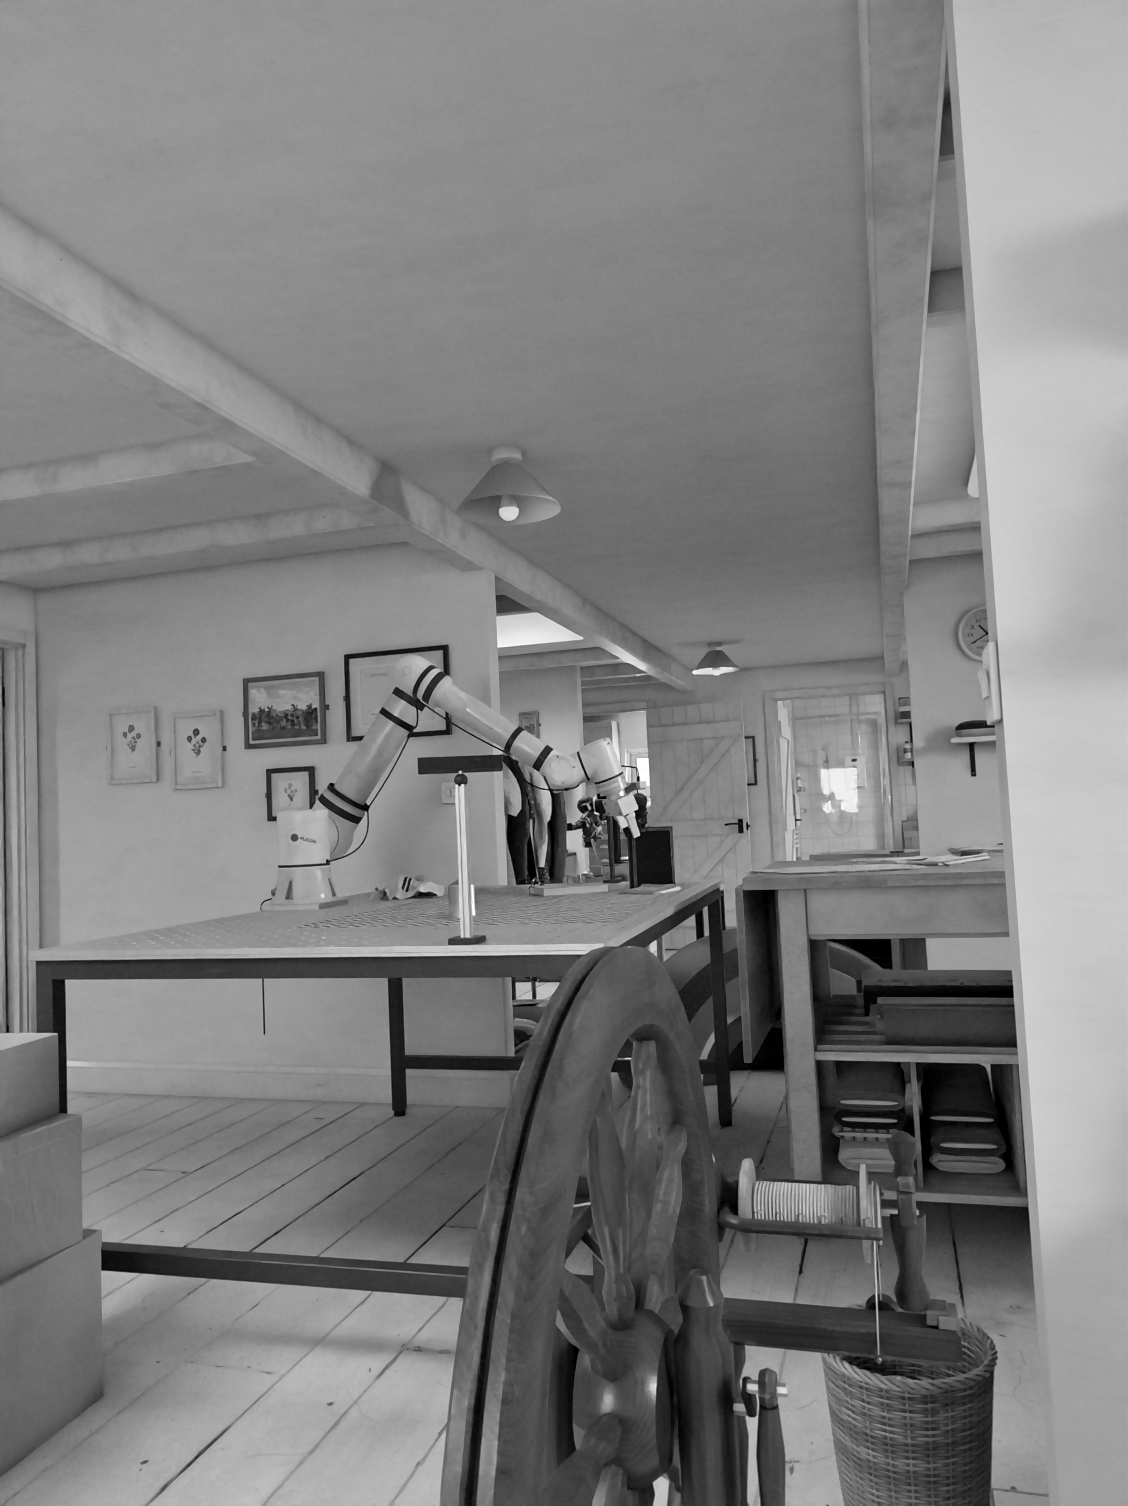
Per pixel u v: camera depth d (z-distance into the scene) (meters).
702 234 2.171
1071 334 1.151
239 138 1.807
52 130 1.765
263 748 4.559
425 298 2.383
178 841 4.660
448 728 4.294
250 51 1.607
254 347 2.585
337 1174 3.438
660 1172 0.844
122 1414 2.059
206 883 4.609
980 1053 2.670
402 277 2.287
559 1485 0.556
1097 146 1.152
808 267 2.322
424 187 1.969
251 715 4.570
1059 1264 1.113
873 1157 2.855
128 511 3.833
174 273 2.230
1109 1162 1.104
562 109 1.770
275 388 2.829
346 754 4.443
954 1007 2.757
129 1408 2.079
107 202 1.971
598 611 5.971
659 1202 0.814
